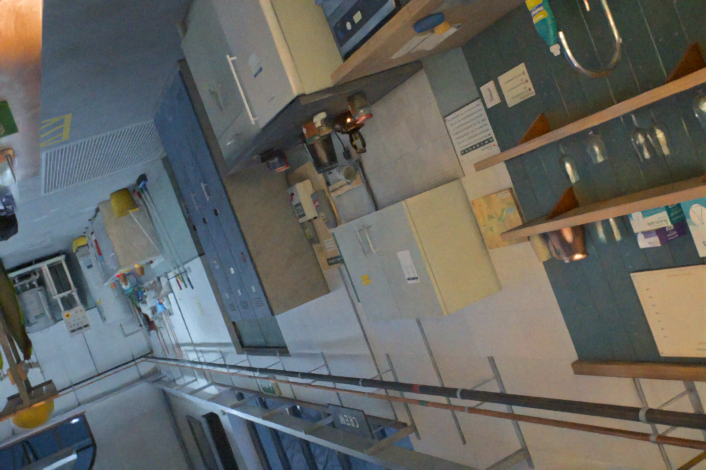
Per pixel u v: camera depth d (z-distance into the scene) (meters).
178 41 4.746
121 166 8.096
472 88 3.117
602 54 2.434
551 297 3.130
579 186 2.734
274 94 3.377
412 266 3.396
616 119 2.475
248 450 10.351
